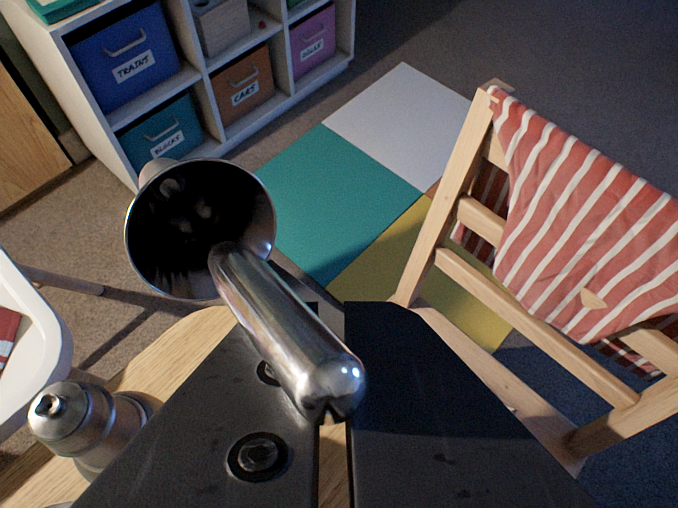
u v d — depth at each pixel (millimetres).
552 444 694
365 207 1458
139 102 1203
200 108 1436
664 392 514
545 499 59
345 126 1634
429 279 1334
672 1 2084
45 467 408
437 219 626
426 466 63
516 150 495
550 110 1699
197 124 1427
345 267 1352
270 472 62
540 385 1188
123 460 64
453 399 75
